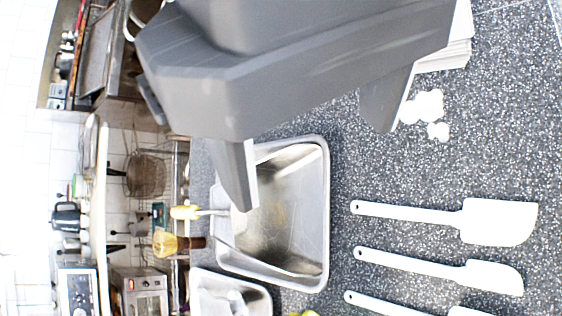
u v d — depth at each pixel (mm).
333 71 104
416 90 442
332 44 97
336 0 90
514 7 333
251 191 148
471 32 365
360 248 486
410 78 154
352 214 511
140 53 99
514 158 338
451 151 401
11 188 1924
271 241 635
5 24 1898
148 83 113
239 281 683
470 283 353
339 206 531
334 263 529
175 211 643
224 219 622
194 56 91
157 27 104
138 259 2469
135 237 2475
